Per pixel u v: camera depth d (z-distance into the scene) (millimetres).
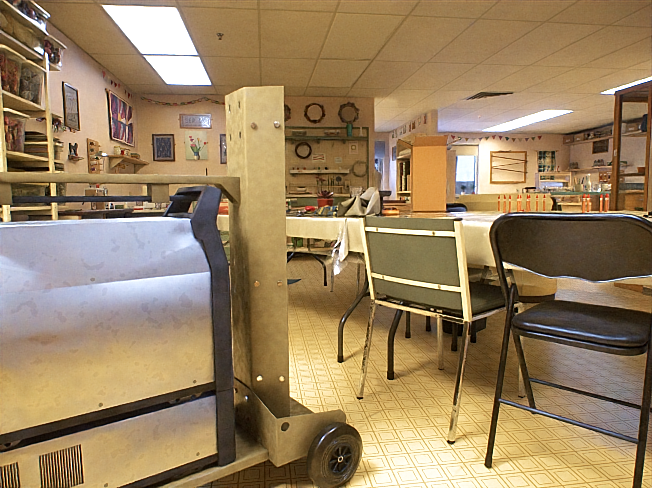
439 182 2873
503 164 10605
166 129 6335
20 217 3209
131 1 3352
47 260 936
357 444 1313
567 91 6407
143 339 1048
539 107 7544
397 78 5633
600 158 9824
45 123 3613
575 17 3749
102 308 992
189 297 1106
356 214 2315
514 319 1385
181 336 1101
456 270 1526
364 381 1877
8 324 892
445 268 1549
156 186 1170
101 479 1013
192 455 1137
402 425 1650
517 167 10657
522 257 1327
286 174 6574
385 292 1812
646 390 1152
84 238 982
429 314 1661
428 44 4392
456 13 3655
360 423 1670
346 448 1290
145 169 6346
